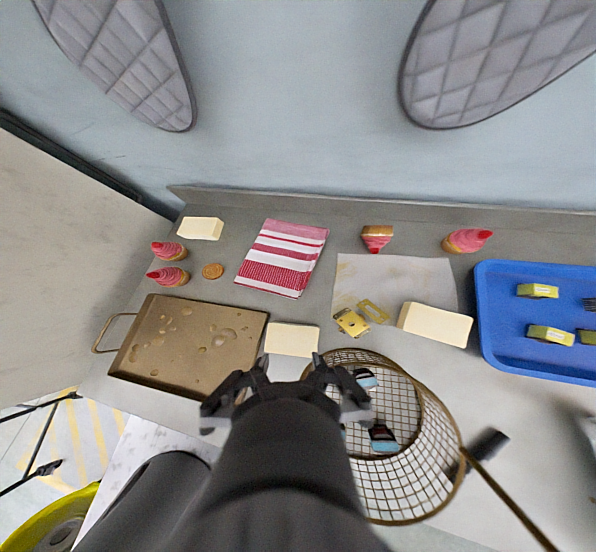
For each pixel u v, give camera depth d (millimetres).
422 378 297
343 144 273
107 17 147
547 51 125
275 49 181
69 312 427
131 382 338
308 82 203
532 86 144
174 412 330
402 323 306
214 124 277
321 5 149
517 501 238
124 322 406
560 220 309
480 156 254
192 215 487
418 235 381
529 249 342
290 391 148
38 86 266
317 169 333
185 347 365
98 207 430
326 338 337
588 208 312
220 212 478
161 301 408
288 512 53
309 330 318
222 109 252
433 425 275
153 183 489
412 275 354
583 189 277
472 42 127
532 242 345
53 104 293
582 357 277
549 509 232
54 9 148
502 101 156
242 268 393
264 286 375
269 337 324
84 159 433
